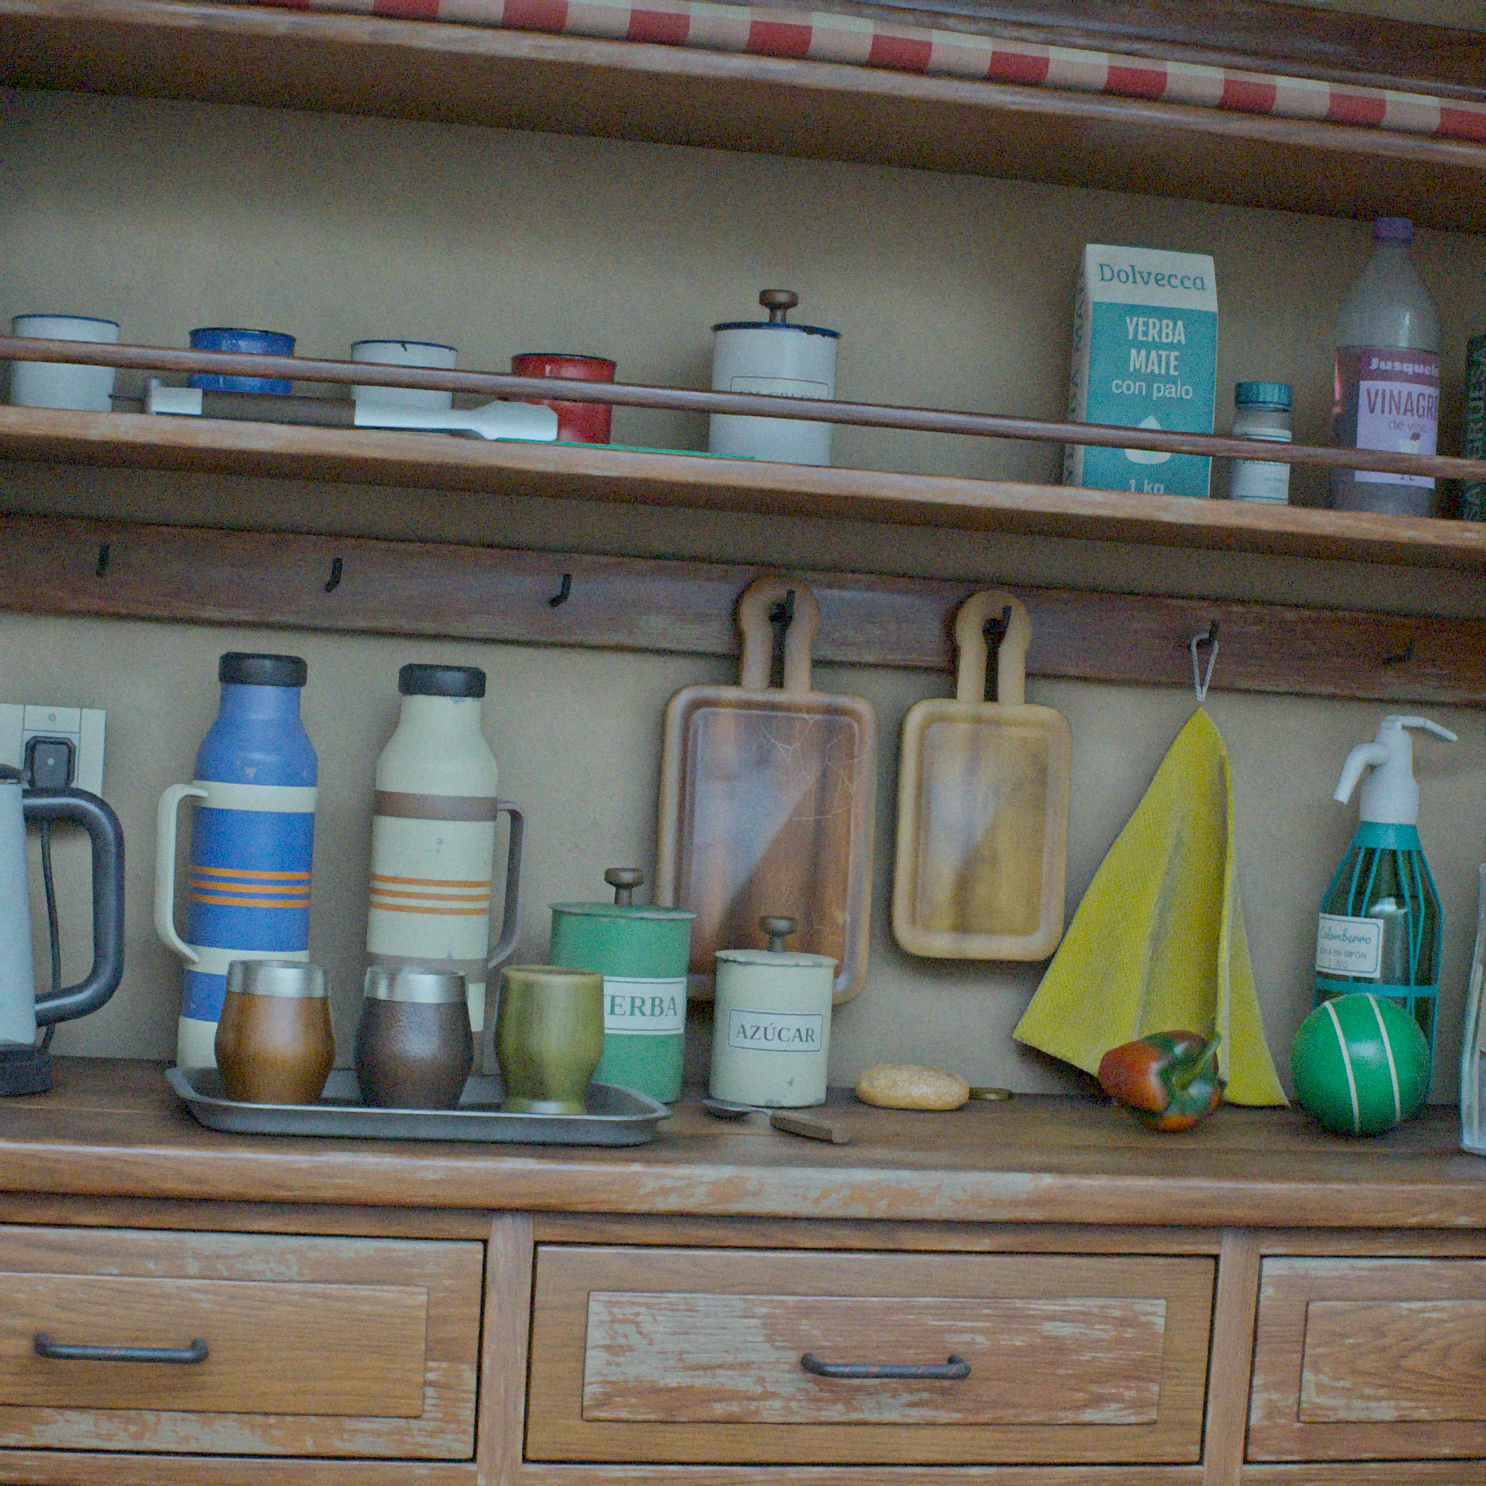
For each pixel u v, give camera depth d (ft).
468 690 7.976
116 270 8.118
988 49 7.602
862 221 8.551
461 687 7.966
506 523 8.362
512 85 7.701
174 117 8.139
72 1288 6.731
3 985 7.288
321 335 8.241
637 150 8.410
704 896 8.340
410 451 7.328
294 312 8.223
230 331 7.773
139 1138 6.776
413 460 7.331
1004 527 8.395
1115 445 7.715
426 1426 6.922
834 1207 7.045
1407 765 8.592
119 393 8.130
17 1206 6.715
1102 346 8.207
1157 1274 7.286
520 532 8.371
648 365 8.433
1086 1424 7.260
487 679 8.363
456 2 7.313
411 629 8.256
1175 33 8.678
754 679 8.376
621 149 8.400
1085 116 7.665
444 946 7.930
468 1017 7.365
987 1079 8.696
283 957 7.825
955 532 8.632
